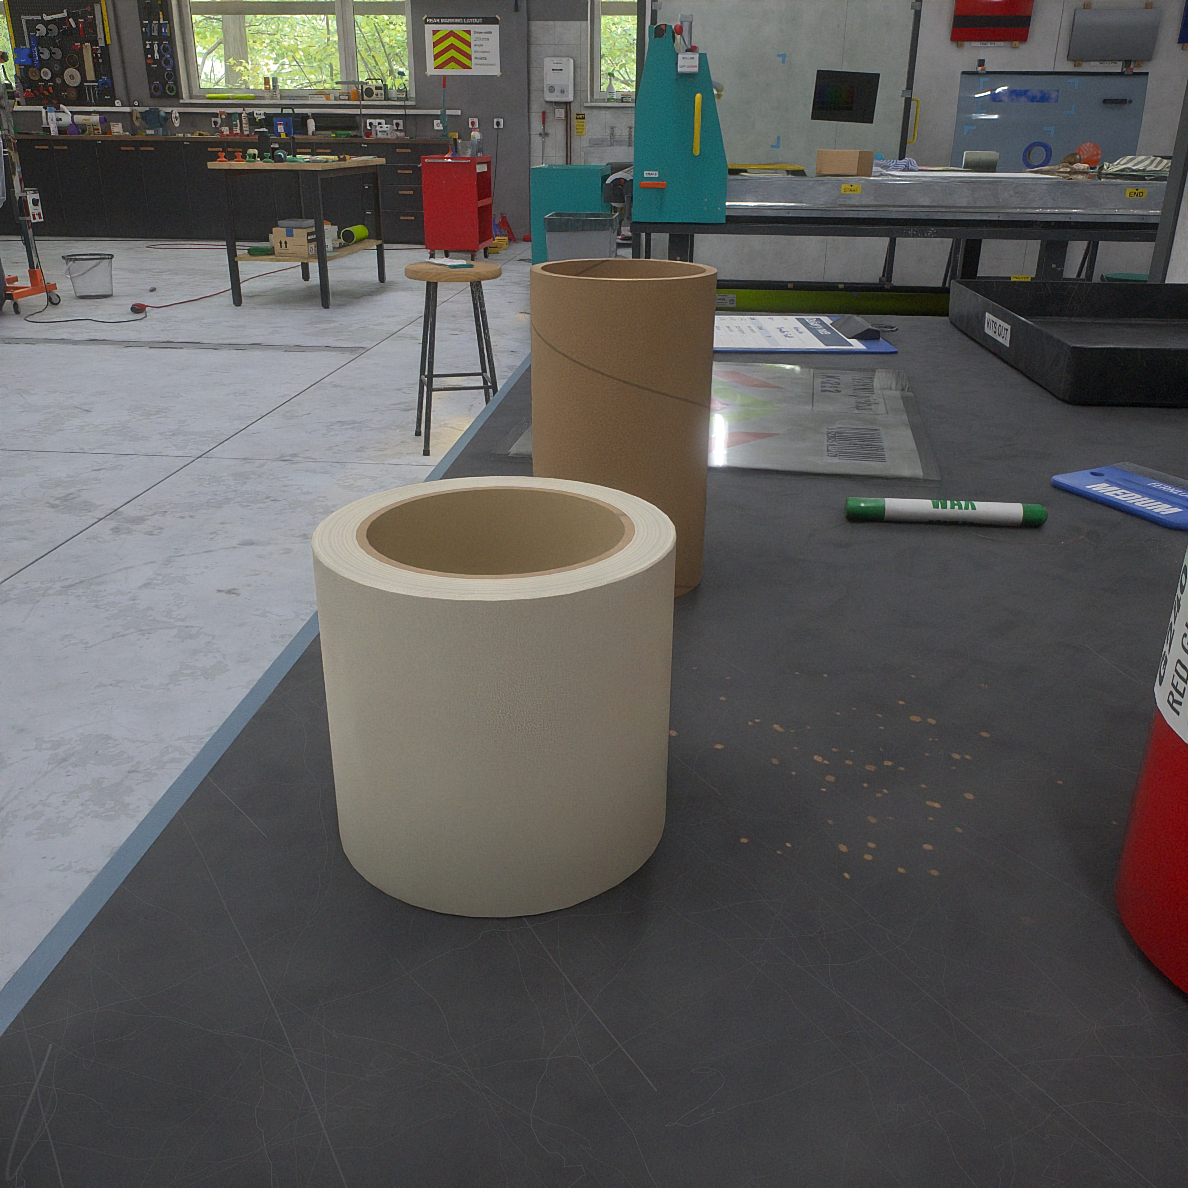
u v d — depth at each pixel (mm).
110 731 2074
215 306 6958
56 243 10530
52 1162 240
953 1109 256
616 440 494
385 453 3859
